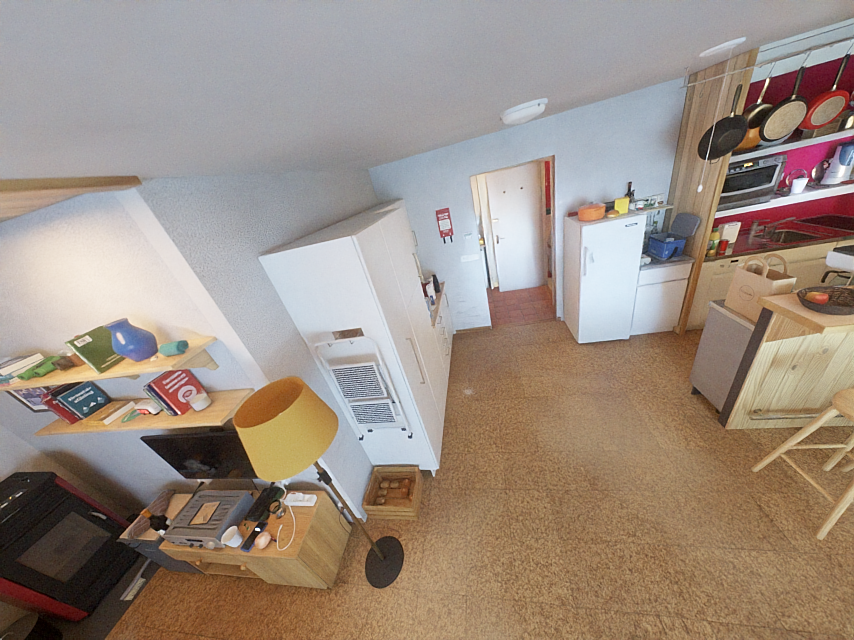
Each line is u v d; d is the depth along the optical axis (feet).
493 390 9.632
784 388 5.938
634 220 8.163
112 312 4.213
